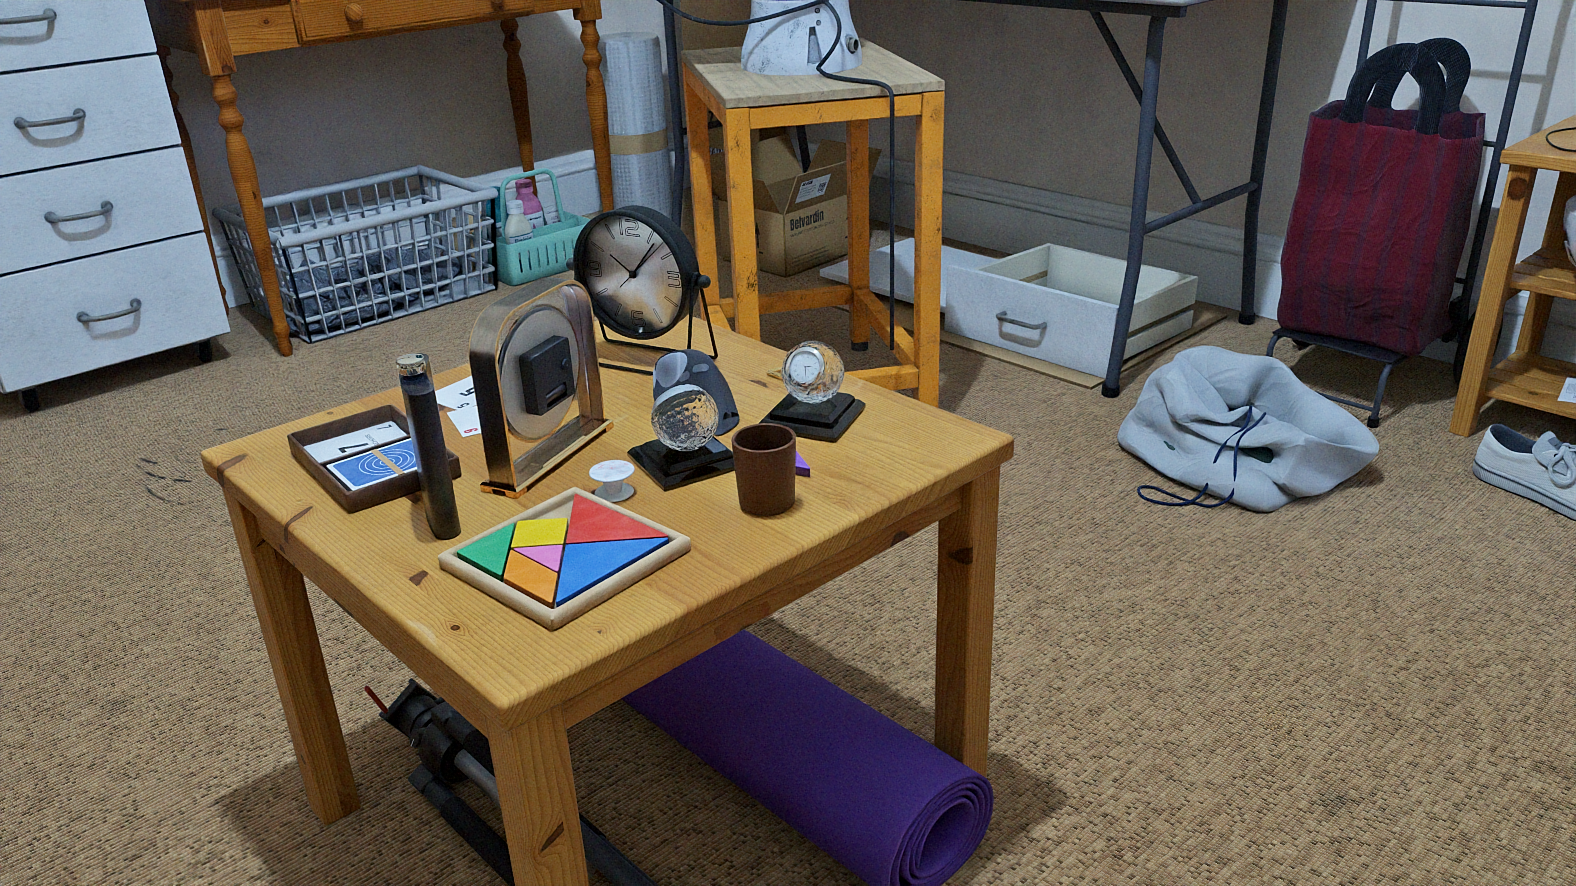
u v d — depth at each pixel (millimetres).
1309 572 1724
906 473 1080
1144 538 1821
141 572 1845
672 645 936
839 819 1206
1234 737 1424
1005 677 1539
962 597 1193
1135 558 1773
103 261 2339
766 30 1952
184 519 1987
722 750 1323
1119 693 1502
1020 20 2822
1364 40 2149
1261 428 1903
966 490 1139
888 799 1187
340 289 2776
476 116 3206
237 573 1832
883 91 1851
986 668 1250
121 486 2099
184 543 1917
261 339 2704
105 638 1693
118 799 1404
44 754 1480
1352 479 1957
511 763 857
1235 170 2559
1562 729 1417
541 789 871
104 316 2330
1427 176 1949
